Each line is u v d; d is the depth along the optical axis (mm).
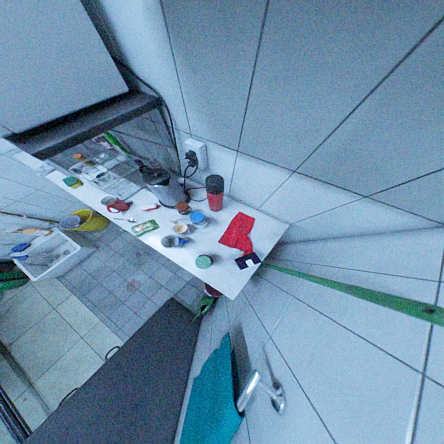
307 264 523
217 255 539
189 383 566
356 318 266
